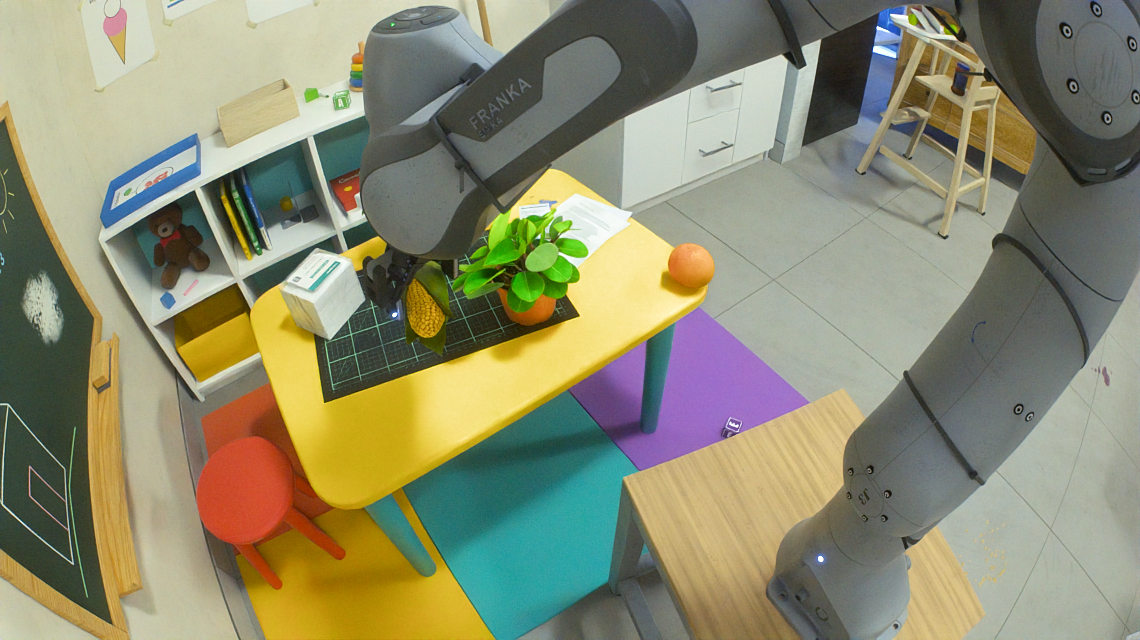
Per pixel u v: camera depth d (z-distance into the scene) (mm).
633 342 900
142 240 1274
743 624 543
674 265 939
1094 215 166
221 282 1278
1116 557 765
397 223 332
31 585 266
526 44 242
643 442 1318
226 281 1280
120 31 886
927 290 1684
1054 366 221
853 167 2285
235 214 1296
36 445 442
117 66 941
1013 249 239
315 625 964
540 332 911
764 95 1988
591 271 1015
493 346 891
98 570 463
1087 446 1109
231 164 1116
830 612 489
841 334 1556
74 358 689
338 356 877
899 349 1499
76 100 893
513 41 1700
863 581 464
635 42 222
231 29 1128
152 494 835
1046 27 105
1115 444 1070
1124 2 69
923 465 284
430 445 758
